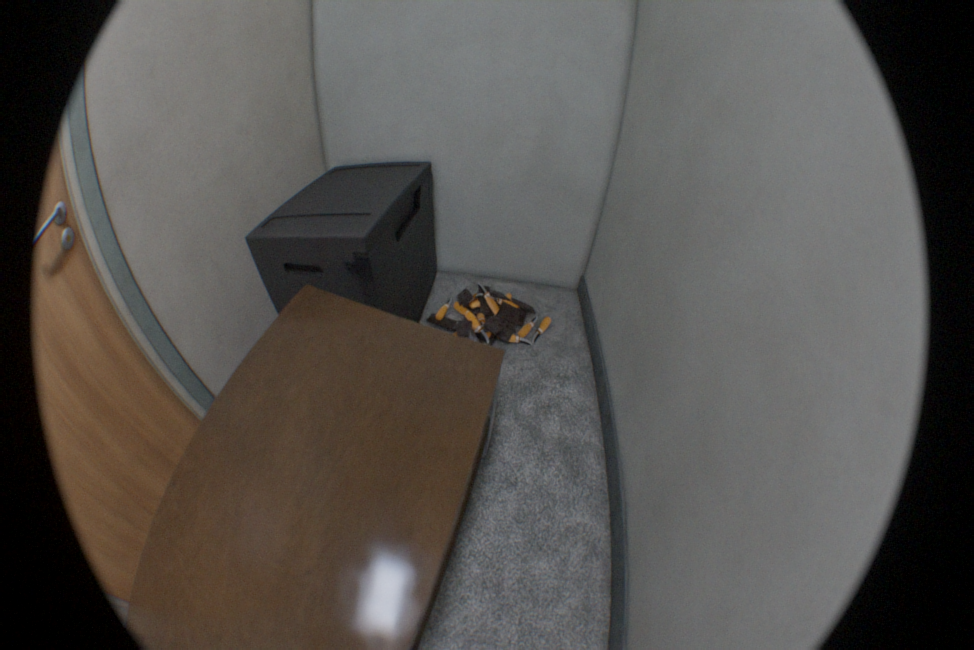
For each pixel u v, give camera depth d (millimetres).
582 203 1105
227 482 262
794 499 107
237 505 243
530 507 678
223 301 612
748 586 110
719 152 340
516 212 1186
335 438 375
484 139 996
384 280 740
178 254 394
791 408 165
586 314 1207
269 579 184
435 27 708
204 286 518
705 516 284
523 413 903
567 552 573
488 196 1156
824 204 105
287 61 617
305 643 134
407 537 287
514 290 1365
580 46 690
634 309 758
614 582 471
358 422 401
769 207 227
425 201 1050
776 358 214
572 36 671
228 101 431
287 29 529
